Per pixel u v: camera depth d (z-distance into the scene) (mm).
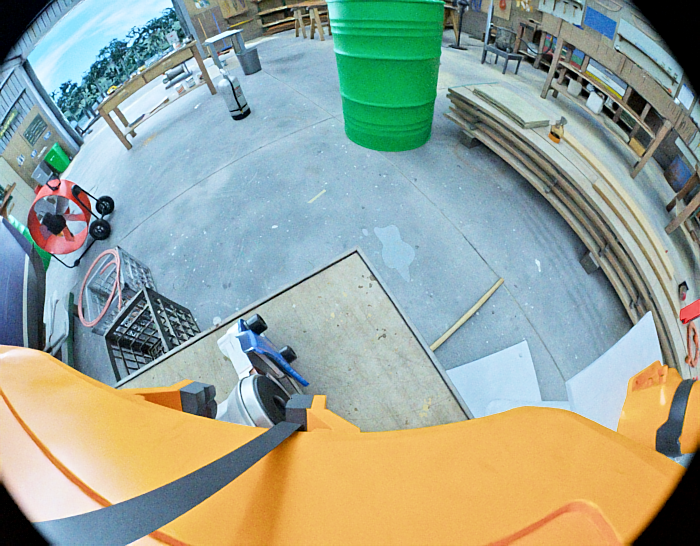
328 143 1418
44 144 2492
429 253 1014
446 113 1300
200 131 1821
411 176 1218
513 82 1852
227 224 1222
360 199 1181
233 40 2893
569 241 946
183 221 1294
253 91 2067
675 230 776
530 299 863
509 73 2006
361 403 148
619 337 673
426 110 1104
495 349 806
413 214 1109
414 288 957
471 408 718
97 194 1824
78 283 1260
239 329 125
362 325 172
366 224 1112
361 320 173
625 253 601
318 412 74
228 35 2394
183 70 3361
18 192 2248
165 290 1096
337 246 1079
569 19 1105
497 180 1160
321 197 1216
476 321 865
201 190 1394
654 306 461
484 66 2074
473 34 3186
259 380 103
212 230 1221
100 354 970
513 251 968
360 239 1081
